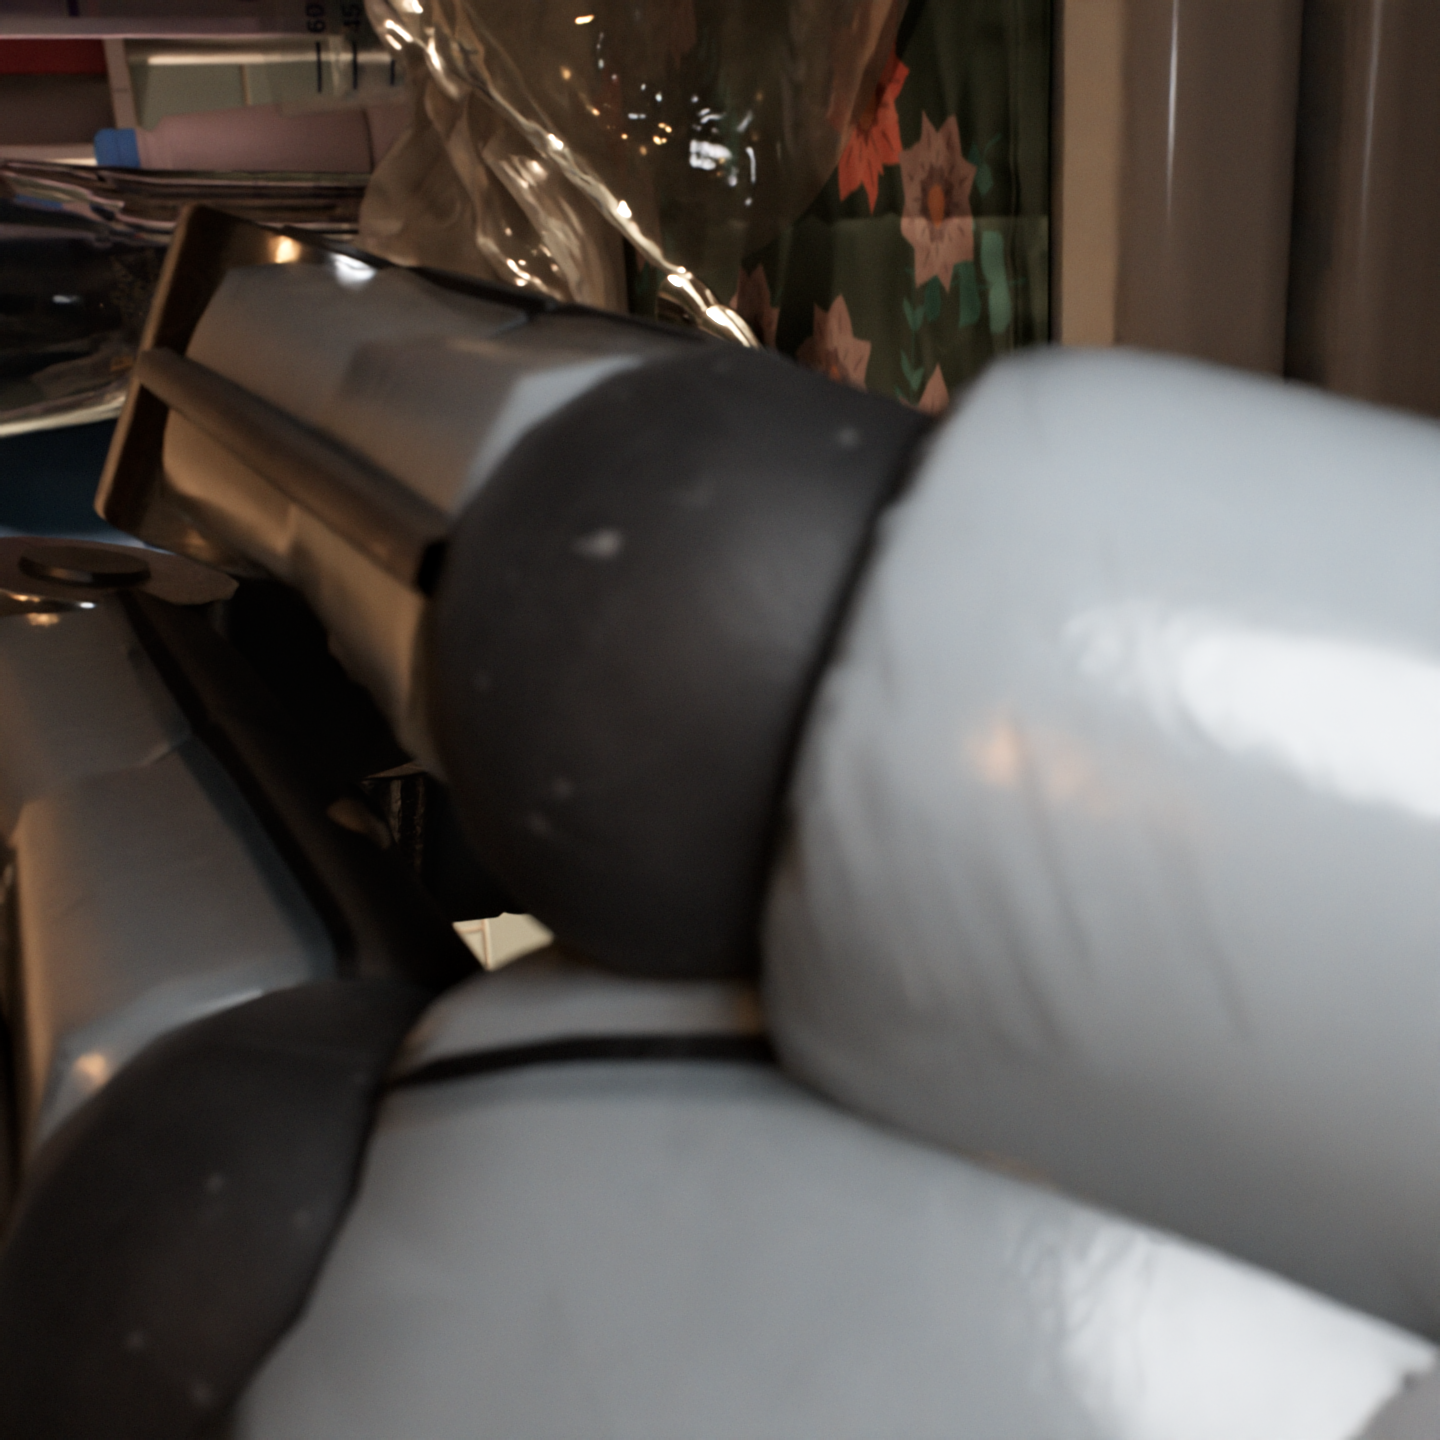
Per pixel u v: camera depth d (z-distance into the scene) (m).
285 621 0.106
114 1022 0.051
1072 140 0.214
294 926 0.055
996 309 0.236
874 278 0.272
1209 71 0.200
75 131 0.854
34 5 0.629
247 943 0.055
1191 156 0.202
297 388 0.064
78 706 0.079
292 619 0.106
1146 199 0.204
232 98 0.879
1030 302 0.227
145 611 0.089
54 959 0.057
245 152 0.727
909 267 0.260
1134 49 0.201
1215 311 0.208
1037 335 0.227
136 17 0.643
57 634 0.088
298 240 0.076
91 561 0.099
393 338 0.062
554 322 0.061
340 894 0.056
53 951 0.057
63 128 0.852
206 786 0.068
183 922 0.057
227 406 0.063
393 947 0.055
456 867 0.141
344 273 0.076
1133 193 0.205
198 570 0.103
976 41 0.232
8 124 0.845
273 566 0.065
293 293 0.070
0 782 0.076
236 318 0.073
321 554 0.058
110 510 0.080
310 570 0.059
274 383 0.067
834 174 0.282
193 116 0.731
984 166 0.234
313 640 0.107
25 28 0.640
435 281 0.074
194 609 0.095
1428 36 0.205
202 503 0.072
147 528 0.079
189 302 0.078
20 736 0.078
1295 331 0.221
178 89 0.870
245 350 0.070
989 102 0.231
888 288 0.268
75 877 0.062
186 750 0.072
